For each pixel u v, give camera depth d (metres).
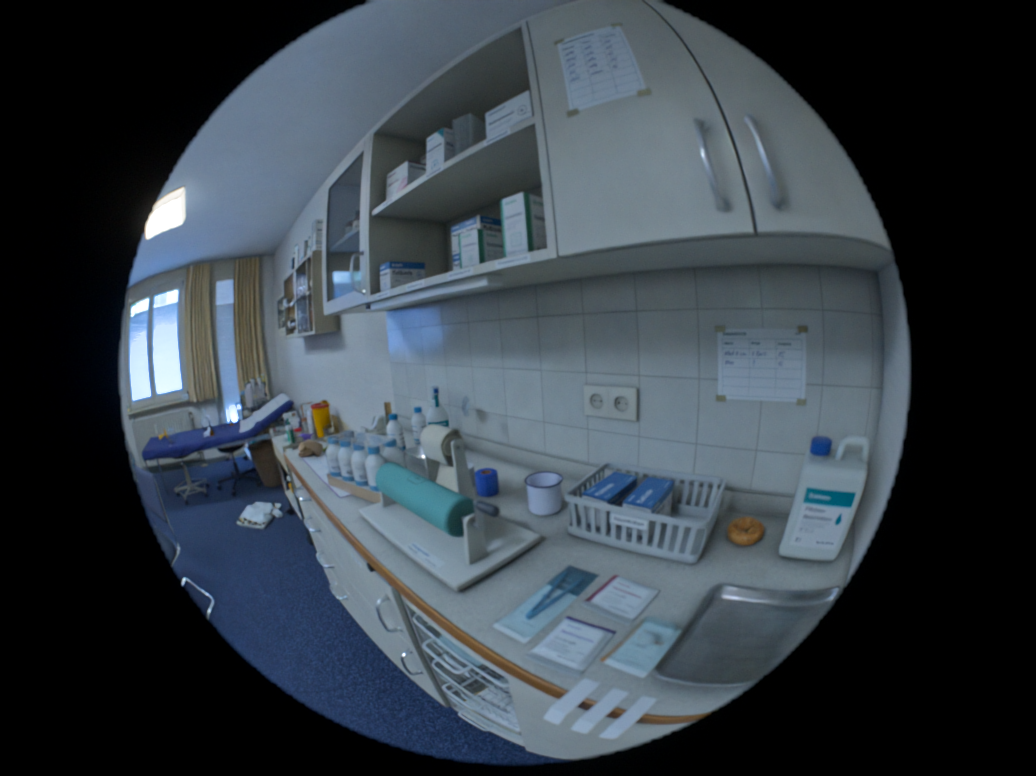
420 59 1.066
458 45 1.002
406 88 1.298
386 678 0.961
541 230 0.664
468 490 0.732
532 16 0.798
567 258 0.588
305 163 1.821
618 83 0.424
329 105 1.247
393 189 0.991
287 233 3.182
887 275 0.282
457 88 0.795
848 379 0.472
